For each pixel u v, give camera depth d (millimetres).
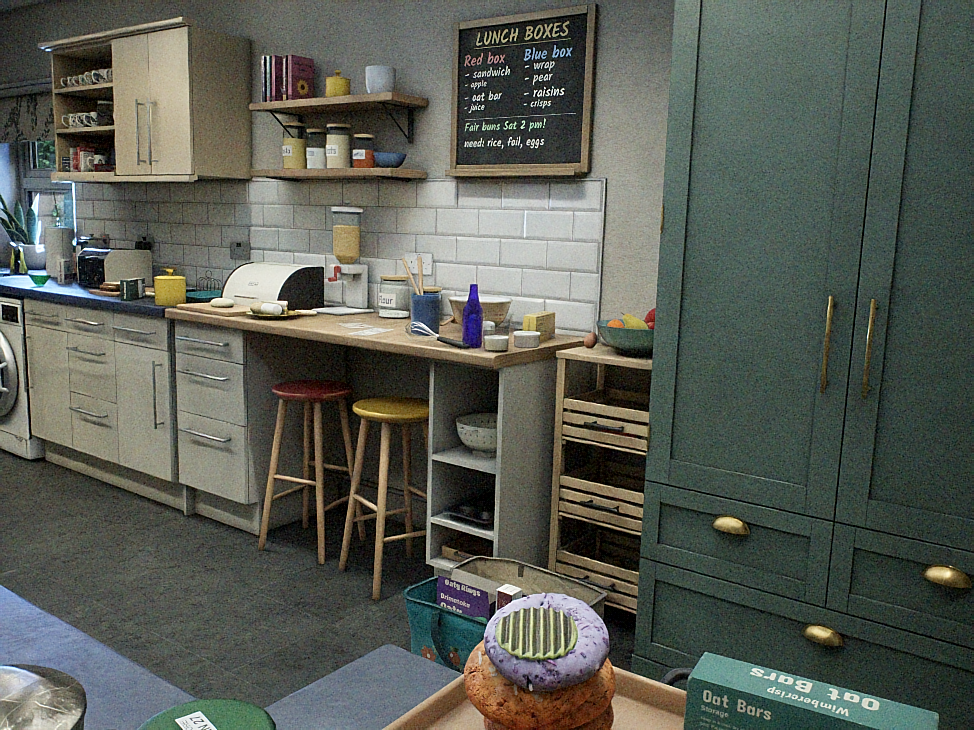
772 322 2170
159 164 4018
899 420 2019
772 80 2103
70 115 4472
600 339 3127
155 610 2913
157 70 3946
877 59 1953
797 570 2204
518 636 615
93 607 2921
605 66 2993
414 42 3477
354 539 3608
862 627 2116
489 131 3295
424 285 3583
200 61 3855
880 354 2020
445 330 3212
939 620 2010
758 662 2294
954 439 1955
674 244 2293
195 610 2922
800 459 2167
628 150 2977
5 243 5772
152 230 4679
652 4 2866
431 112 3467
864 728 513
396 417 2992
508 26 3192
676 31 2223
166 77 3912
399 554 3463
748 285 2195
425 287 3436
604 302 3100
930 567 2006
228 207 4276
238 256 4259
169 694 743
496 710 606
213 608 2942
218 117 3964
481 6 3268
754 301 2191
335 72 3586
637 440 2713
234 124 4036
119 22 4656
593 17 2974
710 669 572
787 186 2110
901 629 2067
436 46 3414
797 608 2207
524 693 608
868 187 2006
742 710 547
